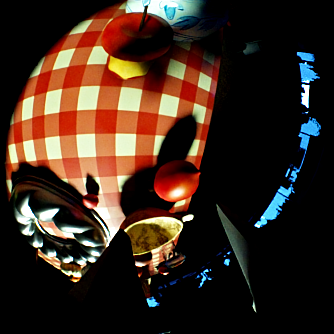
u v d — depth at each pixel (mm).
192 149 181
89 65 53
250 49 819
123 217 164
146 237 181
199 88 138
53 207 63
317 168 1354
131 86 95
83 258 105
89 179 111
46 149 60
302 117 616
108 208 142
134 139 126
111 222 154
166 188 116
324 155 1069
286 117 761
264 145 1086
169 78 111
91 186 115
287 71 508
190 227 2263
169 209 216
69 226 74
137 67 73
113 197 140
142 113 117
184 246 2752
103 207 136
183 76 118
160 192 123
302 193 1790
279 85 700
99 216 137
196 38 66
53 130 60
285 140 802
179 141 162
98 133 99
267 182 1066
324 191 892
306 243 544
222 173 1741
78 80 56
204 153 1461
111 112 97
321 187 1038
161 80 108
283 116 792
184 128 157
